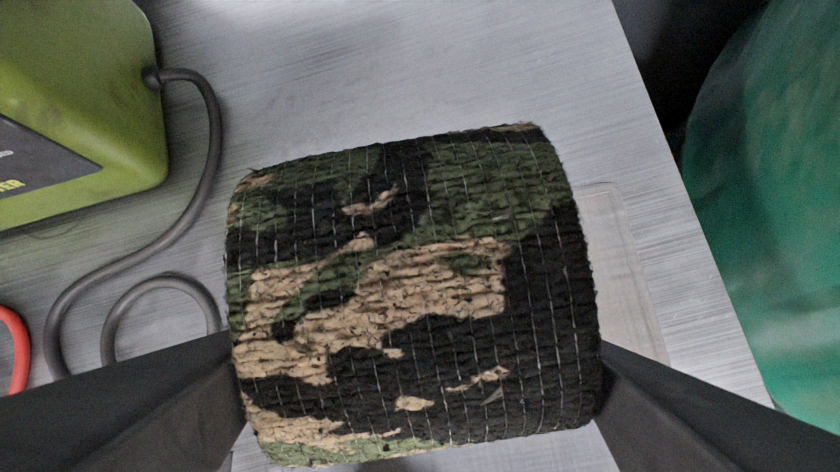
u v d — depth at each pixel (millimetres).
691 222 381
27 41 316
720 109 504
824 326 385
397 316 76
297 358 77
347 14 462
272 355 77
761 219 417
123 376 68
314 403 79
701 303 367
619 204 388
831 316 373
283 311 77
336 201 82
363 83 444
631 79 412
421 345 76
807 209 359
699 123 553
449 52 439
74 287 427
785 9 403
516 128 93
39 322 434
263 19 472
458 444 89
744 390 351
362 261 78
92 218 450
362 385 78
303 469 376
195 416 67
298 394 78
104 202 452
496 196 80
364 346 77
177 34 482
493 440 91
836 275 350
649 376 80
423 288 76
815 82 338
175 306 421
